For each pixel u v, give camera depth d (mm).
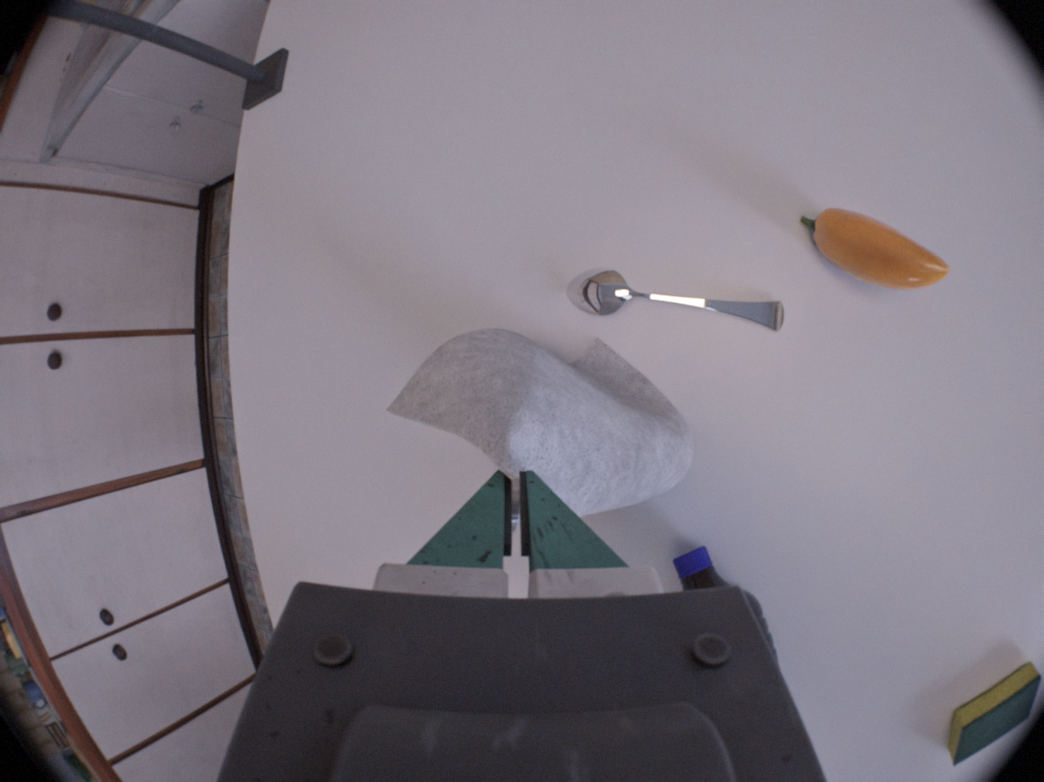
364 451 378
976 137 183
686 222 276
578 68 287
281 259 396
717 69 253
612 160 288
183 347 1375
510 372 175
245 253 416
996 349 201
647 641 63
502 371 175
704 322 279
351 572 400
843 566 256
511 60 303
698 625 66
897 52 197
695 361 283
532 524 110
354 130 357
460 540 103
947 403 221
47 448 854
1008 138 167
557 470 157
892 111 210
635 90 276
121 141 836
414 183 340
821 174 240
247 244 414
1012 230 183
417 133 336
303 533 418
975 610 210
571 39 285
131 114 734
